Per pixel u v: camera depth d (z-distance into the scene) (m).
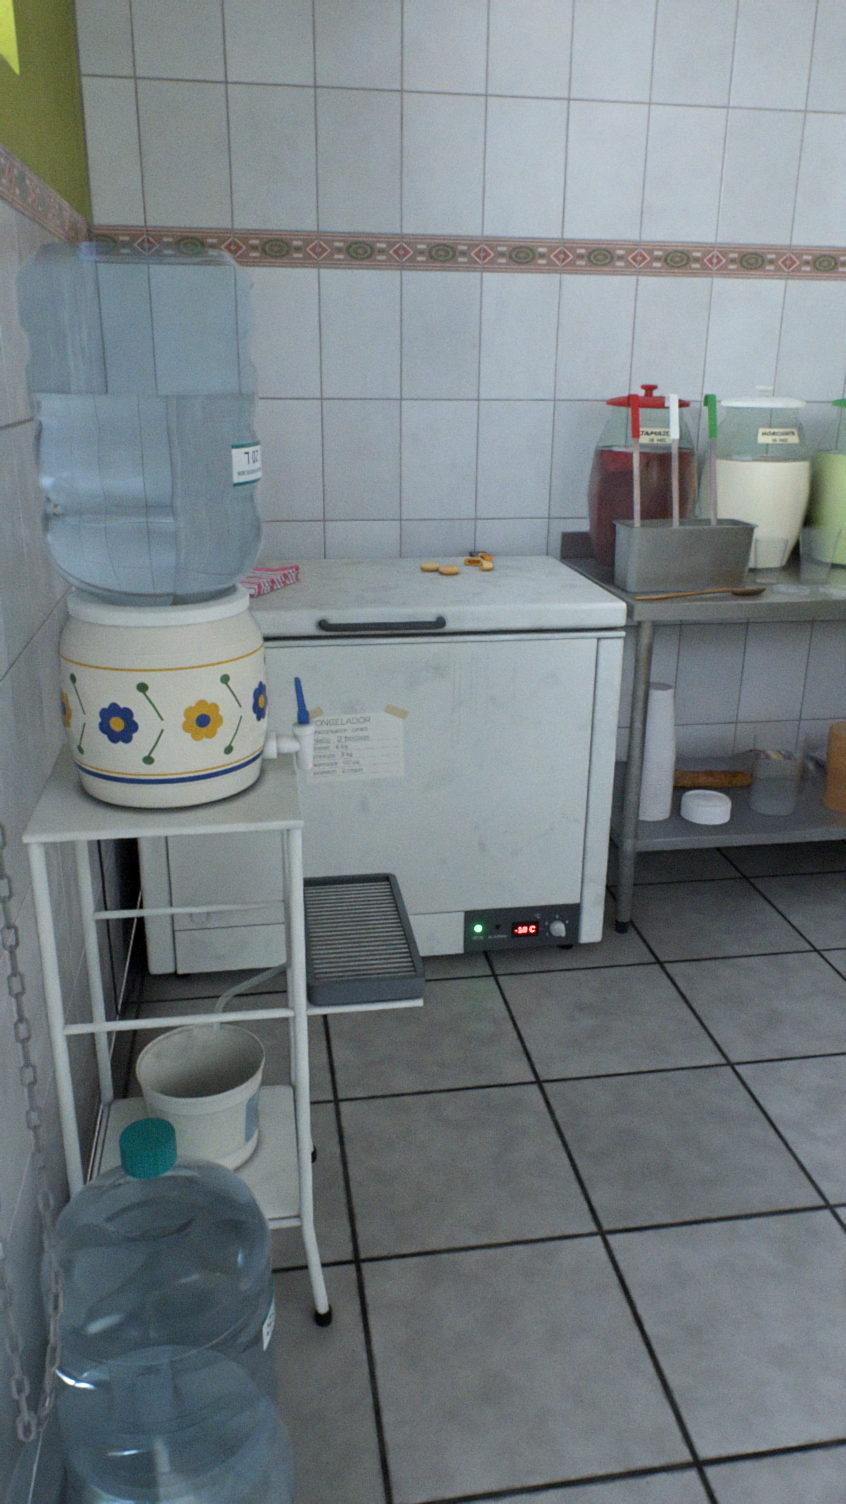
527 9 2.502
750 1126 2.029
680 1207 1.833
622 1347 1.571
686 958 2.601
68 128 2.224
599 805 2.459
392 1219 1.800
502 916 2.512
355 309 2.659
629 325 2.776
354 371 2.707
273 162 2.525
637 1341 1.581
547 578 2.546
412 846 2.419
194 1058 1.745
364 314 2.666
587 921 2.557
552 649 2.315
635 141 2.632
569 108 2.587
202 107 2.465
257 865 2.375
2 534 1.439
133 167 2.483
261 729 1.417
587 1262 1.718
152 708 1.302
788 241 2.768
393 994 1.455
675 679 3.130
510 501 2.879
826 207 2.755
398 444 2.784
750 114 2.653
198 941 2.414
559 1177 1.897
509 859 2.469
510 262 2.680
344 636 2.262
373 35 2.471
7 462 1.490
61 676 1.358
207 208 2.535
